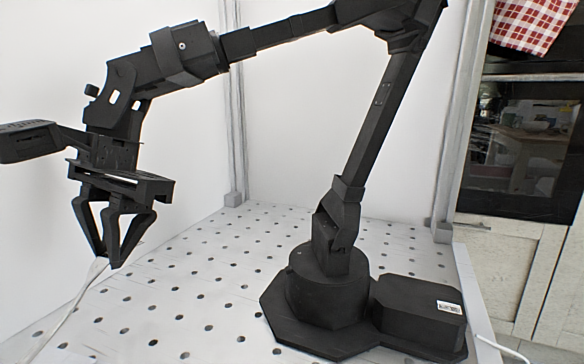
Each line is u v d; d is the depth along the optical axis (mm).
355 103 712
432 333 376
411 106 668
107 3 475
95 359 374
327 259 396
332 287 392
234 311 456
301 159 809
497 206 958
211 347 392
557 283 980
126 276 539
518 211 940
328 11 322
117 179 349
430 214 723
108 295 490
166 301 477
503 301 1069
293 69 744
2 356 378
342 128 741
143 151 574
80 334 412
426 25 318
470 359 376
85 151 292
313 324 417
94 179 324
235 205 845
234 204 842
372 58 669
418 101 659
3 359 374
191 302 475
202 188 756
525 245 988
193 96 685
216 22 729
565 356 1103
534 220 932
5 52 365
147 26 548
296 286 418
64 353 383
